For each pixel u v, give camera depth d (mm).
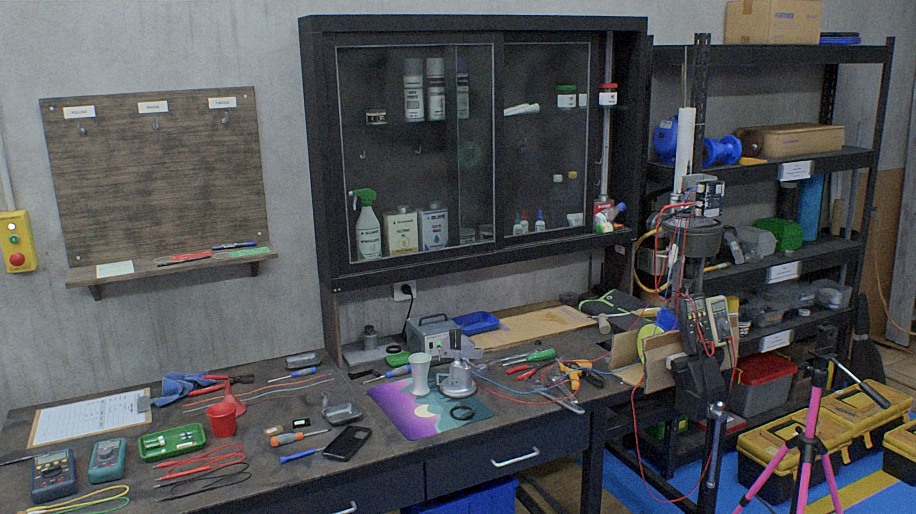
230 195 2081
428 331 2207
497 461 1890
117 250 1975
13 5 1718
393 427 1847
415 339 2254
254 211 2126
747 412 3131
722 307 2031
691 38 2738
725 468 2963
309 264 2270
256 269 2143
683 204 1908
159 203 1995
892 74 3385
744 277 2781
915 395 3326
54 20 1769
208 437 1808
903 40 3359
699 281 2078
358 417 1889
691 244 1943
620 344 2121
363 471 1689
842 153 2890
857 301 3147
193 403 1985
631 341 2139
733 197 3081
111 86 1873
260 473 1648
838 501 1881
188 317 2136
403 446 1755
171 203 2010
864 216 3098
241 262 2003
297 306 2290
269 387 2082
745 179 2636
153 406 1974
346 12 2110
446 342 2002
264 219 2147
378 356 2262
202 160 2018
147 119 1921
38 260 1902
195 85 1972
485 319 2524
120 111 1885
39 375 1980
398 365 2190
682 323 1980
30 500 1539
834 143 2943
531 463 1949
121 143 1907
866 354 3242
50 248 1908
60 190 1867
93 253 1948
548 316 2549
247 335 2238
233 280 2171
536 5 2393
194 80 1967
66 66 1810
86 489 1583
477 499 2341
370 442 1776
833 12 3074
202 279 2126
